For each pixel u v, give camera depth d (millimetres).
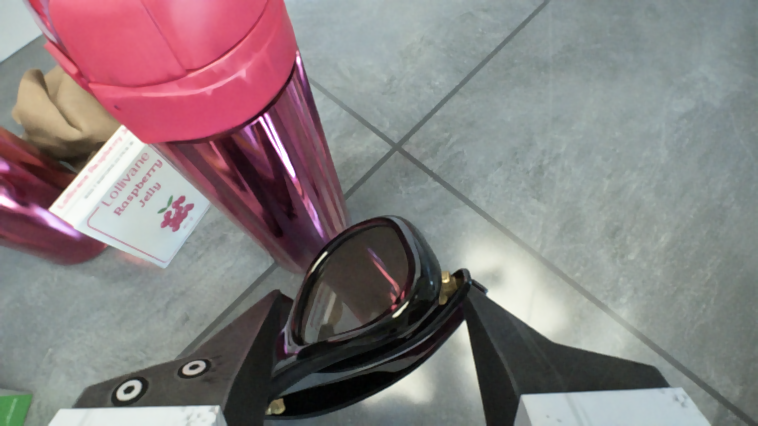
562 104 333
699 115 322
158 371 104
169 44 94
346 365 179
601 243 288
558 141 320
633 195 300
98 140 272
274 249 231
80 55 94
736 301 268
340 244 171
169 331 281
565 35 360
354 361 177
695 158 308
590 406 88
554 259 285
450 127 330
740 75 334
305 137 156
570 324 268
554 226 294
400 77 352
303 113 148
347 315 138
